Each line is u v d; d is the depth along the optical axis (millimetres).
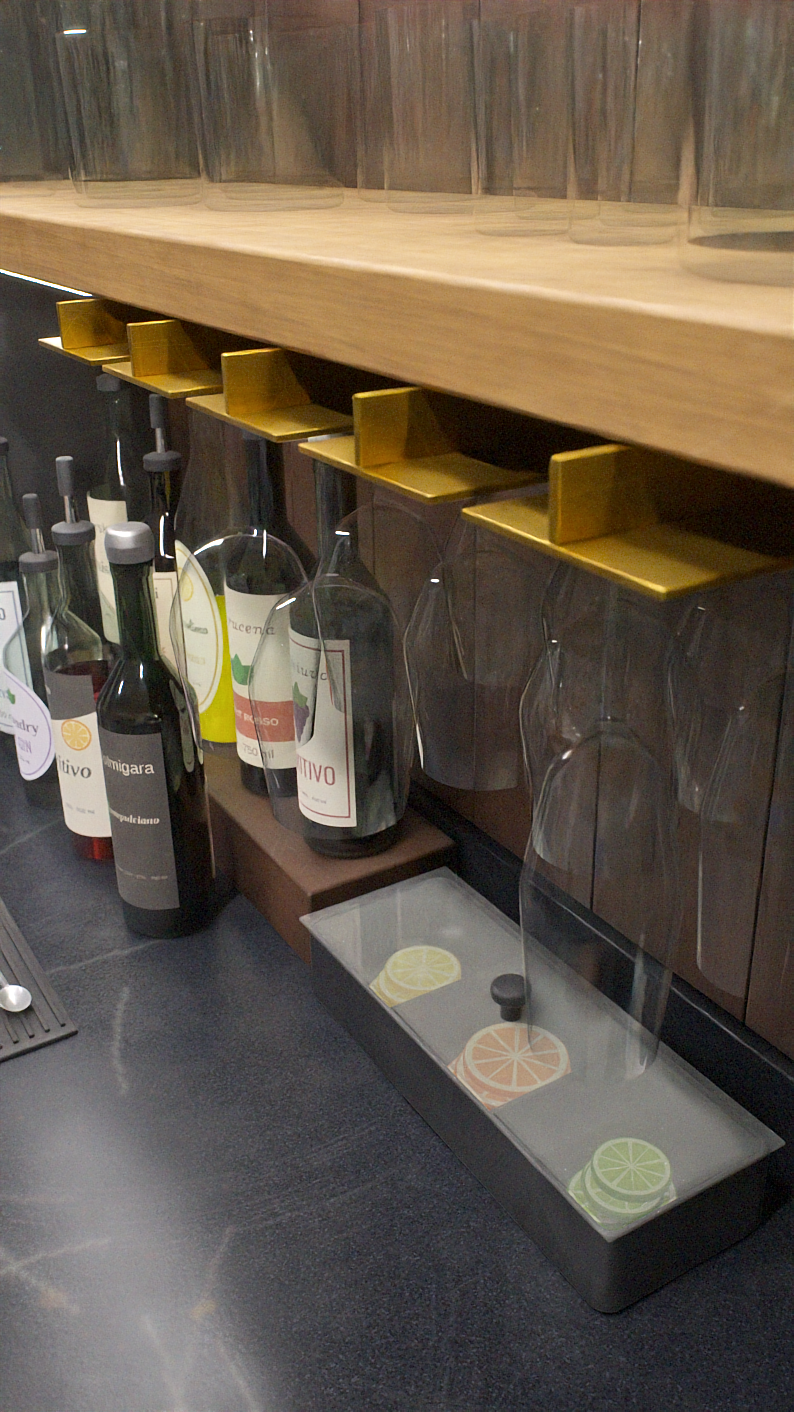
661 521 323
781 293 302
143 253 545
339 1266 690
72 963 948
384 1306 666
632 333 296
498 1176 715
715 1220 674
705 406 281
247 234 511
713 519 326
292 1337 650
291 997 905
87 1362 640
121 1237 712
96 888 1042
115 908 1014
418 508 922
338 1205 730
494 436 404
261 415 457
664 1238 653
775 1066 713
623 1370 629
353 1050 852
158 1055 852
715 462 283
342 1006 858
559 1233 669
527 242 447
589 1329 651
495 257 399
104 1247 706
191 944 967
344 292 406
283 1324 658
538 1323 655
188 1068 839
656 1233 647
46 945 970
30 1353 645
